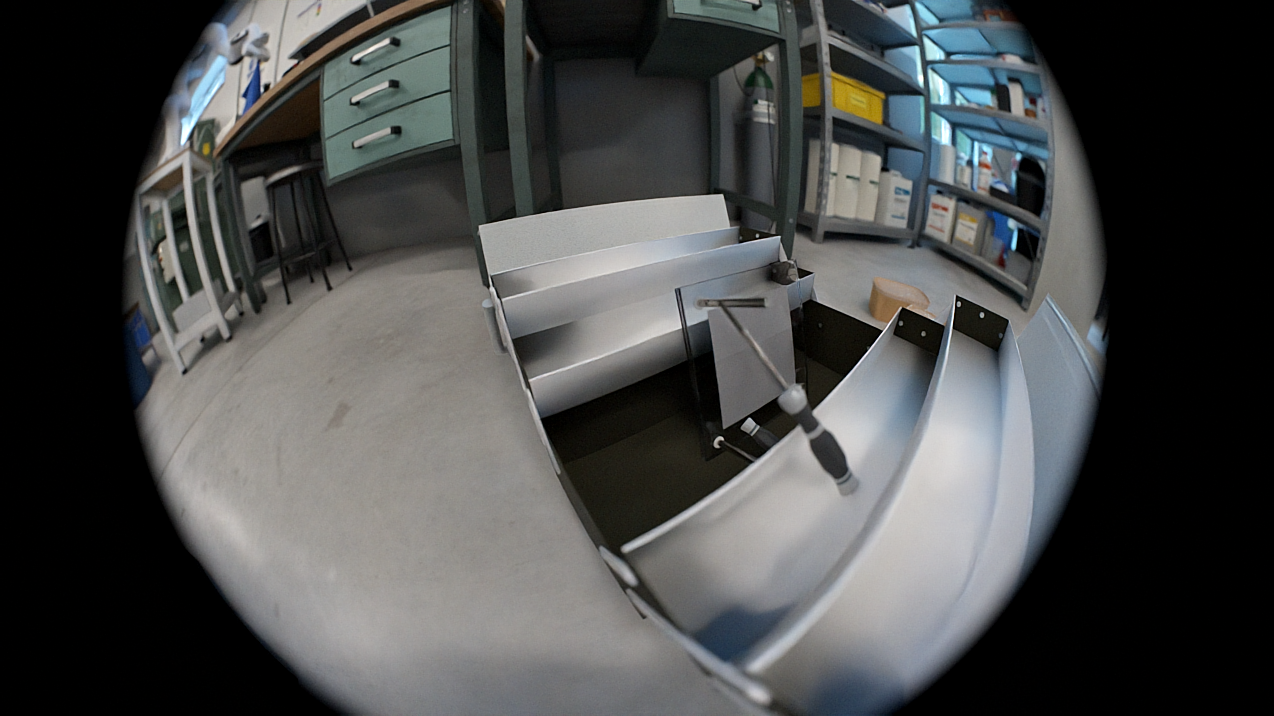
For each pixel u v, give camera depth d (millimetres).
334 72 433
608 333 384
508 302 289
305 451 271
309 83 424
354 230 1302
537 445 352
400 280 918
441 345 555
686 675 108
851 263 906
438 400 416
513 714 66
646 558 133
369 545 188
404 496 259
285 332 598
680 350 317
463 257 1089
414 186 1252
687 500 270
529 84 1100
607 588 194
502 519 256
